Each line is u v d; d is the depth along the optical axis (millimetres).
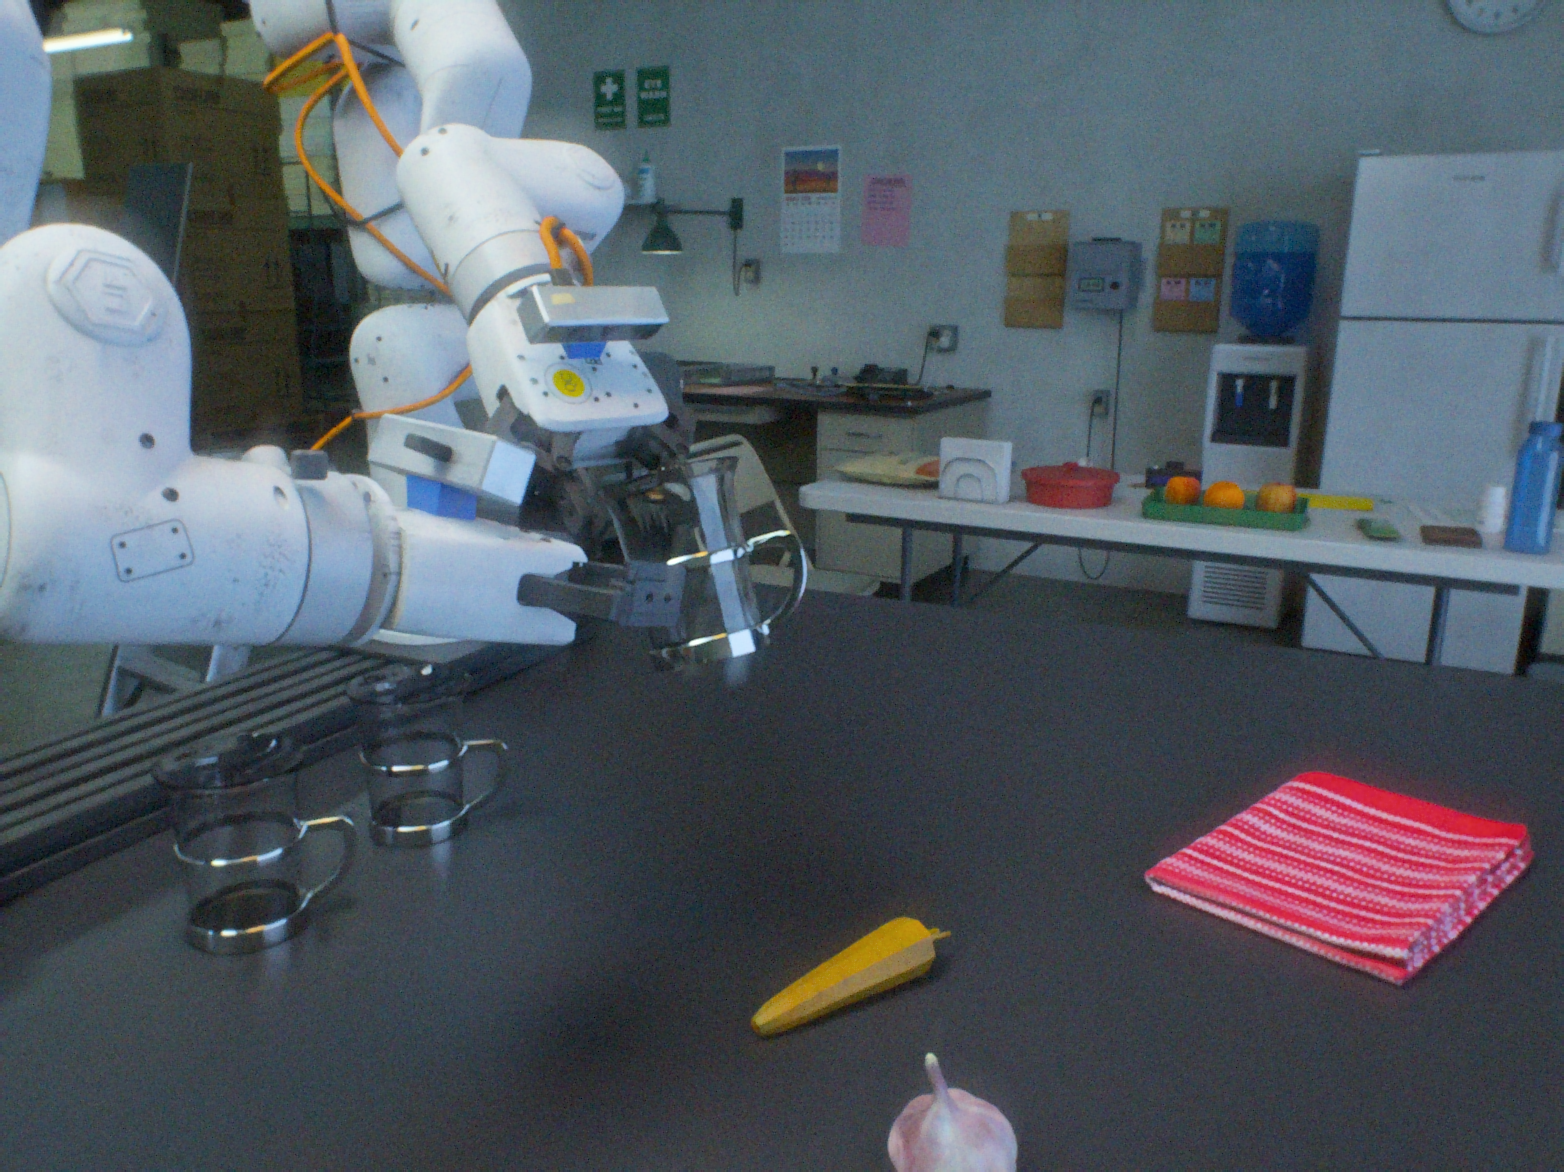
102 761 922
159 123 8240
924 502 2643
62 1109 603
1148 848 882
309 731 1017
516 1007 688
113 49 13399
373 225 1113
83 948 745
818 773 1010
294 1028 668
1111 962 736
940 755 1049
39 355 437
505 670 1242
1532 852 853
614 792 971
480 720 1125
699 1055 647
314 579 496
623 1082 625
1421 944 731
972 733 1099
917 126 4968
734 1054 648
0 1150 575
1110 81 4579
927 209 5022
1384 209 3657
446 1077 628
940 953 745
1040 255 4811
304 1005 689
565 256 793
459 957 738
